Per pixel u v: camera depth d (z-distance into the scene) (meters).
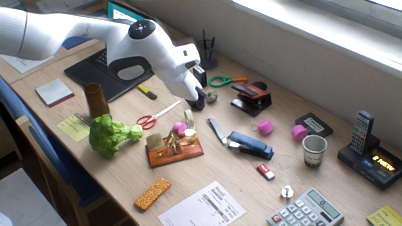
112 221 2.133
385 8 1.294
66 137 1.528
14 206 1.422
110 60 1.103
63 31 1.051
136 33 1.058
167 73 1.152
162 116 1.567
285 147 1.396
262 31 1.594
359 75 1.344
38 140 1.394
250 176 1.318
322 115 1.495
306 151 1.284
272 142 1.418
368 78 1.323
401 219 1.146
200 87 1.256
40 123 2.019
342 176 1.286
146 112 1.593
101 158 1.434
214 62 1.756
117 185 1.338
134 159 1.416
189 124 1.492
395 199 1.208
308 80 1.533
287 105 1.551
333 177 1.286
